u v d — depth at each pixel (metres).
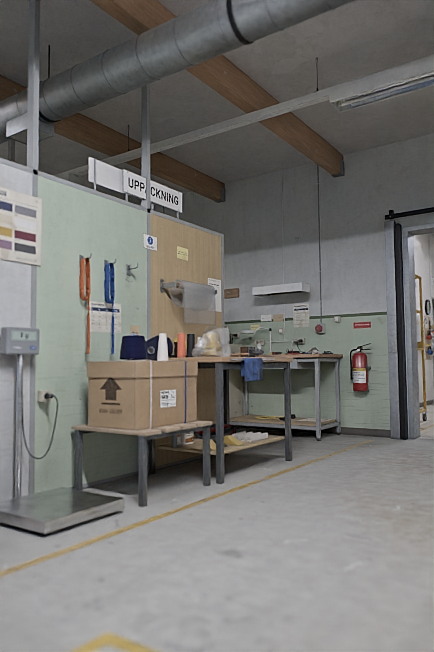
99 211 3.729
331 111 5.150
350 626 1.637
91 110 5.082
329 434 6.068
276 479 3.730
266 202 6.786
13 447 3.094
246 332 6.456
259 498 3.207
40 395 3.226
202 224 7.345
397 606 1.768
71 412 3.450
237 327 6.941
